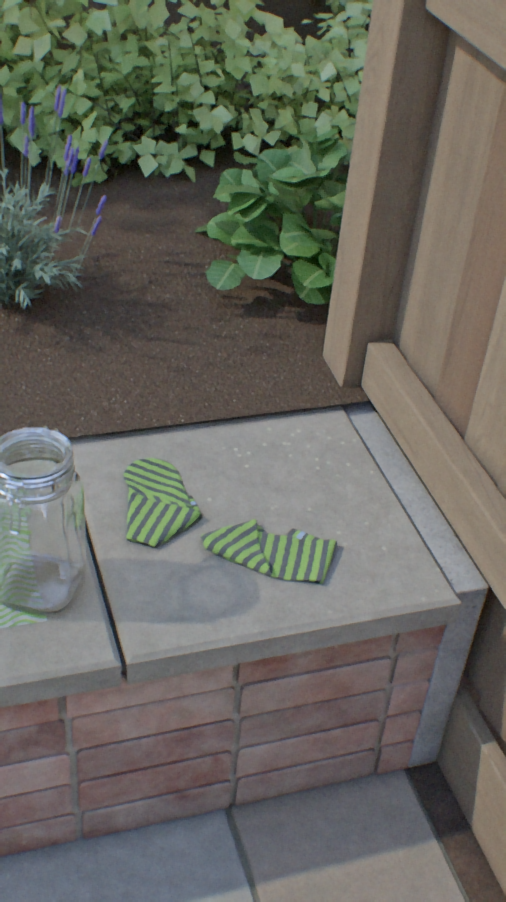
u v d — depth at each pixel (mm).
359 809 1640
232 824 1609
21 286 1745
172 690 1411
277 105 2202
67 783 1469
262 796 1631
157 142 2299
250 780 1595
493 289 1429
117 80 2064
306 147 1832
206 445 1648
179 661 1344
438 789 1677
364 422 1740
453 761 1656
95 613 1369
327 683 1502
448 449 1522
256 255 1842
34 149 2143
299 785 1642
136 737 1463
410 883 1552
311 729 1562
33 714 1359
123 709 1412
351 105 2233
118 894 1506
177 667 1349
